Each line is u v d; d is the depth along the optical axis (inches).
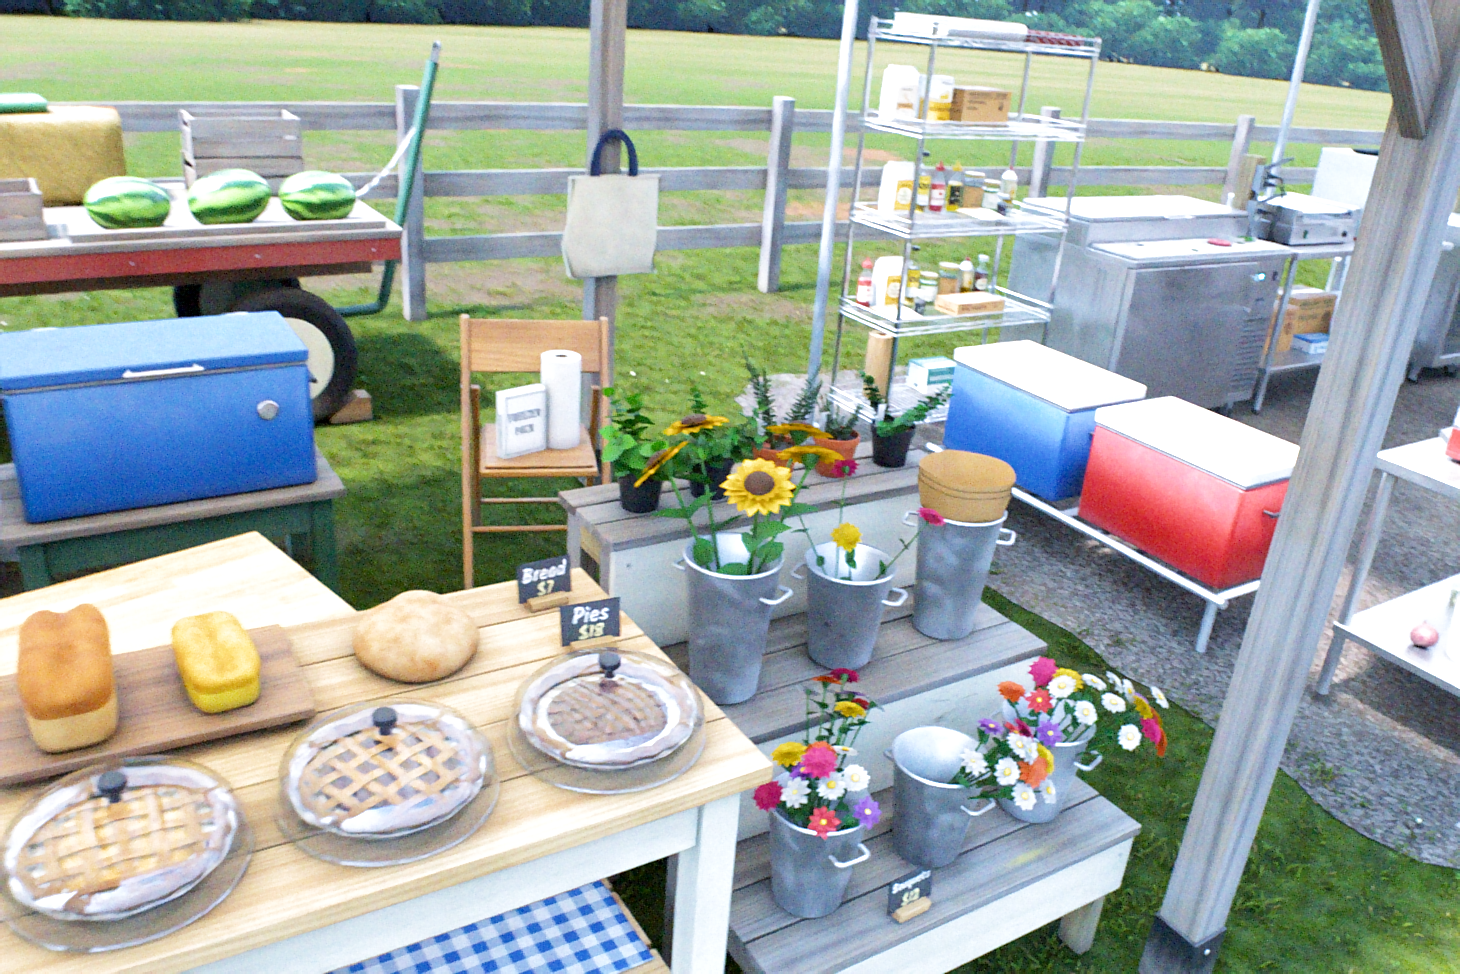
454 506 162.50
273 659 65.39
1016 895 81.77
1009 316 213.59
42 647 56.27
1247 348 215.91
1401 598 134.52
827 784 69.30
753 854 81.72
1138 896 99.41
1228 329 207.55
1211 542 137.15
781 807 71.67
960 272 201.31
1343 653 141.88
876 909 77.49
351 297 257.93
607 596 77.65
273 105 219.14
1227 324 206.80
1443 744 124.36
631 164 153.31
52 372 108.04
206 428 117.70
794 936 74.68
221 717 59.95
